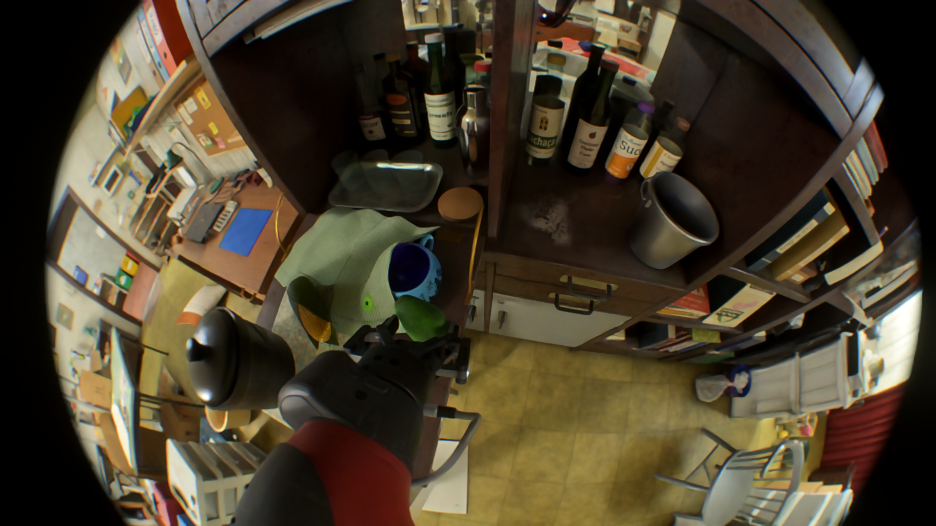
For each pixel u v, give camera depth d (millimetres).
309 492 64
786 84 103
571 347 1206
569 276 545
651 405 1117
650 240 420
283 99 326
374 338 288
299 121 396
